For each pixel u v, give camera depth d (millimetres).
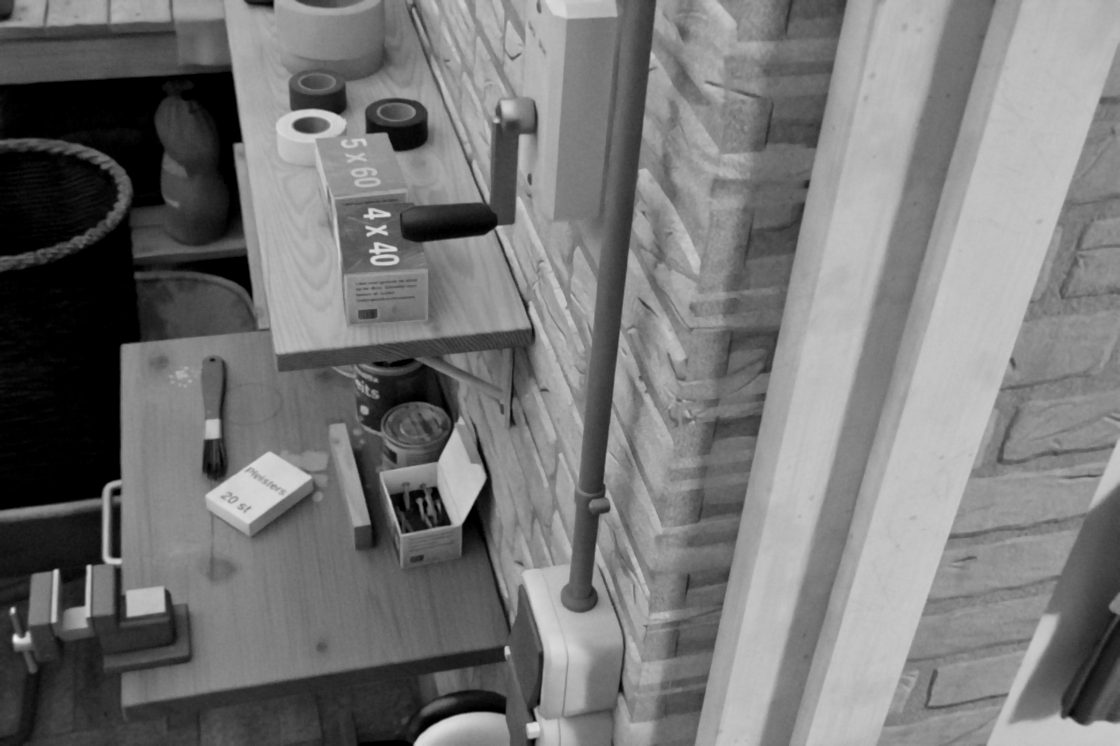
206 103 2466
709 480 766
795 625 829
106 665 1208
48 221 2052
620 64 652
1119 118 675
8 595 2023
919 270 668
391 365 1455
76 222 2050
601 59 738
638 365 793
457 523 1341
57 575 1199
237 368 1570
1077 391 800
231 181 2579
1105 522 1466
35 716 2185
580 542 856
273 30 1423
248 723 2270
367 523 1338
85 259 1816
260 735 2253
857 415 723
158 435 1470
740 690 858
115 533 1973
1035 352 769
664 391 737
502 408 1173
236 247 2402
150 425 1482
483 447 1333
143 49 2114
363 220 1050
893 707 969
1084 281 742
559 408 988
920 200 640
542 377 1037
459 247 1119
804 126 629
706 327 690
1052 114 604
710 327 691
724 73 602
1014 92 591
